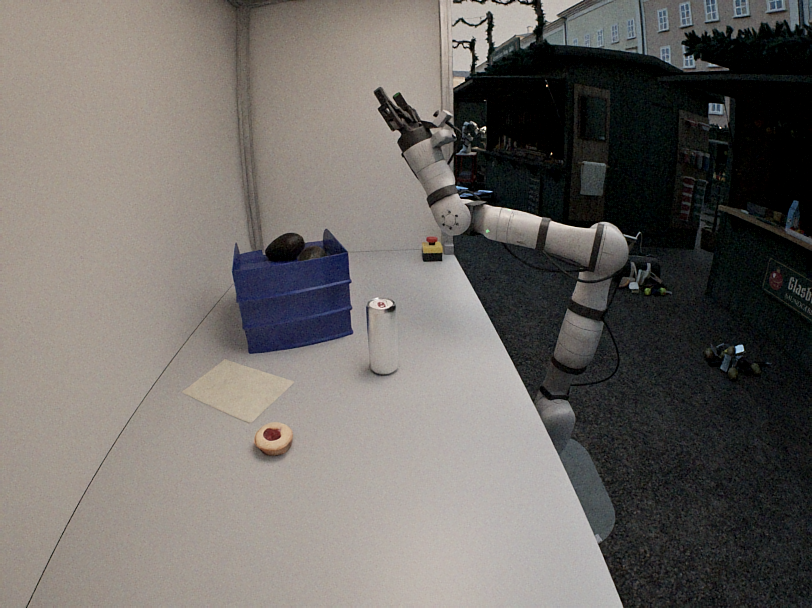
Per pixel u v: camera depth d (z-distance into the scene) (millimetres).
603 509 907
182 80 779
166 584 337
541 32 6651
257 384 743
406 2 1095
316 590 367
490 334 912
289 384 743
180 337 872
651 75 3373
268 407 681
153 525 418
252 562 394
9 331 327
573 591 344
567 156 3852
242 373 776
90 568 320
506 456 565
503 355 828
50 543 320
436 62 1210
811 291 1655
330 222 1461
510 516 462
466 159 10305
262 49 1141
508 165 5926
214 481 512
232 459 558
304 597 357
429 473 543
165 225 796
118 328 612
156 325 759
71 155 437
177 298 863
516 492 499
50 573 285
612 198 4080
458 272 1288
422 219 1476
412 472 546
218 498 483
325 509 482
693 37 2058
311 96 1243
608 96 3499
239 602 338
